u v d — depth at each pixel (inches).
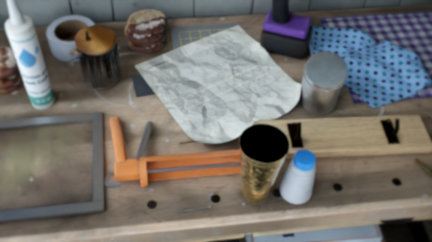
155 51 48.35
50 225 36.41
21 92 44.57
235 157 39.83
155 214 37.23
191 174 39.39
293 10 53.11
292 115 43.82
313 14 52.79
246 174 34.90
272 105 44.42
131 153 40.72
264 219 37.32
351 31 49.83
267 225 37.96
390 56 47.61
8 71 42.51
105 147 41.02
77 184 38.71
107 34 42.67
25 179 38.85
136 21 47.04
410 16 52.96
